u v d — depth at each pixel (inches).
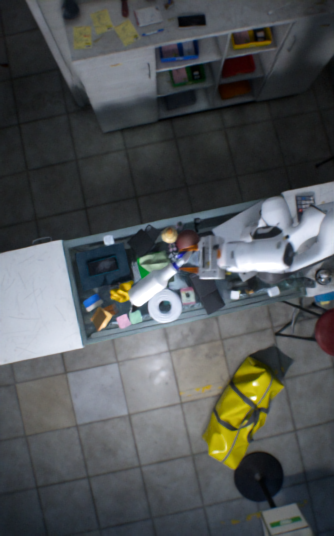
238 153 97.64
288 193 58.79
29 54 99.74
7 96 98.76
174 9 63.33
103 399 92.60
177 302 55.19
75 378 92.98
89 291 94.70
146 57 66.35
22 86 99.00
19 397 92.55
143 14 62.94
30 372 93.06
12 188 96.75
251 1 63.51
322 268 57.87
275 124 98.32
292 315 94.37
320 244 33.57
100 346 93.64
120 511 90.41
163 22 63.13
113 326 75.30
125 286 56.53
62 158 97.41
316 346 93.76
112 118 87.55
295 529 64.79
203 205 96.51
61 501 90.55
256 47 73.75
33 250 57.96
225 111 98.55
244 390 82.34
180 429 92.07
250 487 89.72
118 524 90.15
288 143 97.91
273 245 29.39
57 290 57.49
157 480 91.05
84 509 90.42
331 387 92.96
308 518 90.36
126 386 92.87
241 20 63.21
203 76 83.74
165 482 91.02
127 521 90.22
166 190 96.79
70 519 90.21
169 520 90.27
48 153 97.51
